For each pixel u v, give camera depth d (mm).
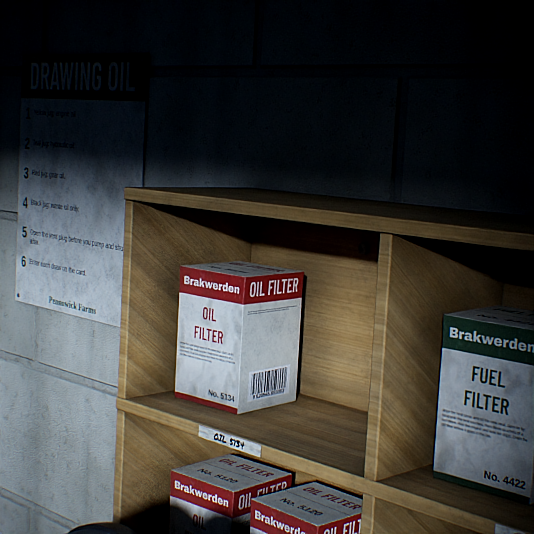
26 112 1663
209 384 1193
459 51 1122
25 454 1713
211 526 1202
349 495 1186
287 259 1289
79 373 1604
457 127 1128
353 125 1224
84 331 1591
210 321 1187
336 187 1245
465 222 931
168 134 1443
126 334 1203
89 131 1556
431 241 986
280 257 1296
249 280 1156
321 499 1168
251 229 1325
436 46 1141
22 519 1727
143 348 1222
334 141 1244
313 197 1188
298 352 1236
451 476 975
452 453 972
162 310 1236
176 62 1426
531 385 918
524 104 1073
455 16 1124
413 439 1003
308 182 1275
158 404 1193
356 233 1214
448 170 1138
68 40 1587
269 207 1039
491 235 870
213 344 1185
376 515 974
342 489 1245
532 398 918
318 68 1260
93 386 1587
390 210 1037
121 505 1225
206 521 1207
